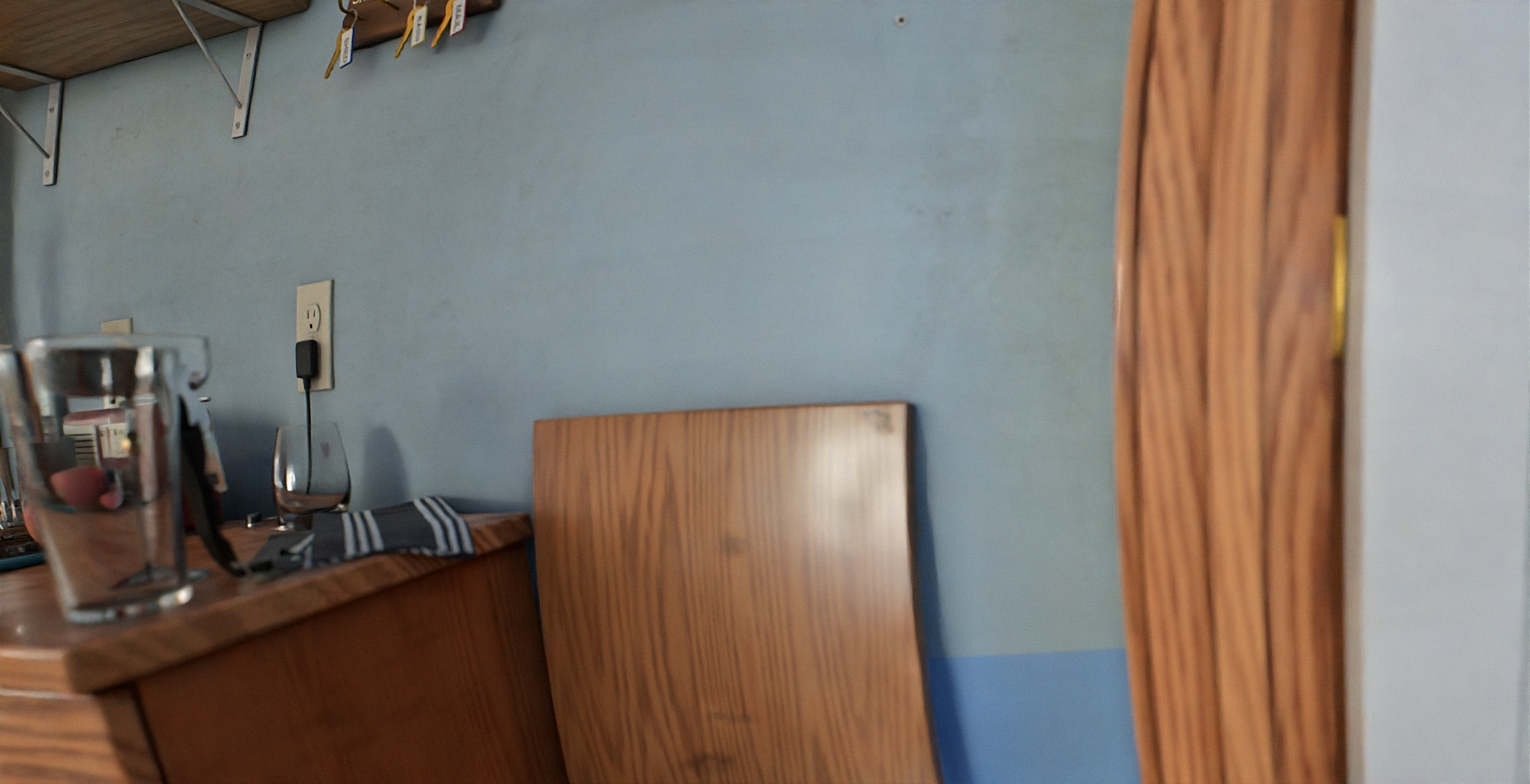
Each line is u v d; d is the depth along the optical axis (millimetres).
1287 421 457
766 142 458
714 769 439
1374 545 437
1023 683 607
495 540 331
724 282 461
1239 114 408
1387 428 431
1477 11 417
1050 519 603
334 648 155
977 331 560
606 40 364
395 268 279
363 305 261
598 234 397
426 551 241
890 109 500
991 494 581
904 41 494
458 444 343
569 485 389
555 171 364
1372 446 429
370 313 267
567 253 384
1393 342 426
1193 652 451
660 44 392
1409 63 406
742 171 453
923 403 548
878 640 508
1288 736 482
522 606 368
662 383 446
